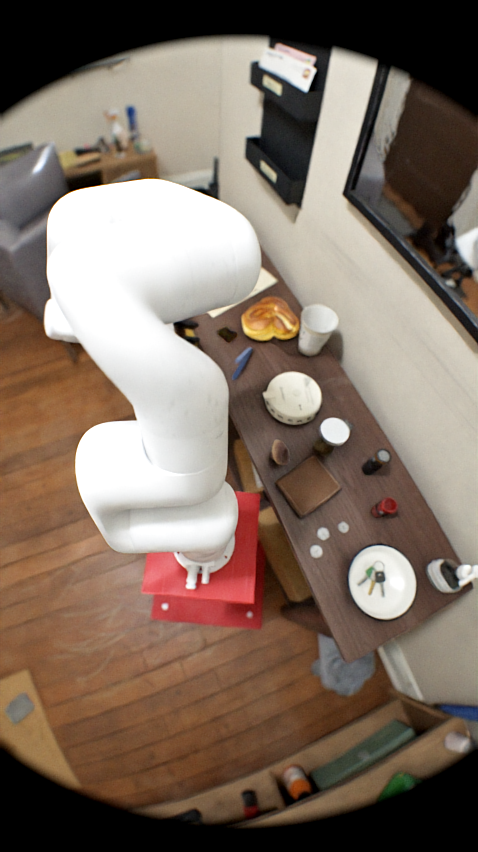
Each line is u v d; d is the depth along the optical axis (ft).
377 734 3.478
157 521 1.326
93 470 1.059
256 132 3.024
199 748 3.655
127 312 0.705
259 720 3.827
